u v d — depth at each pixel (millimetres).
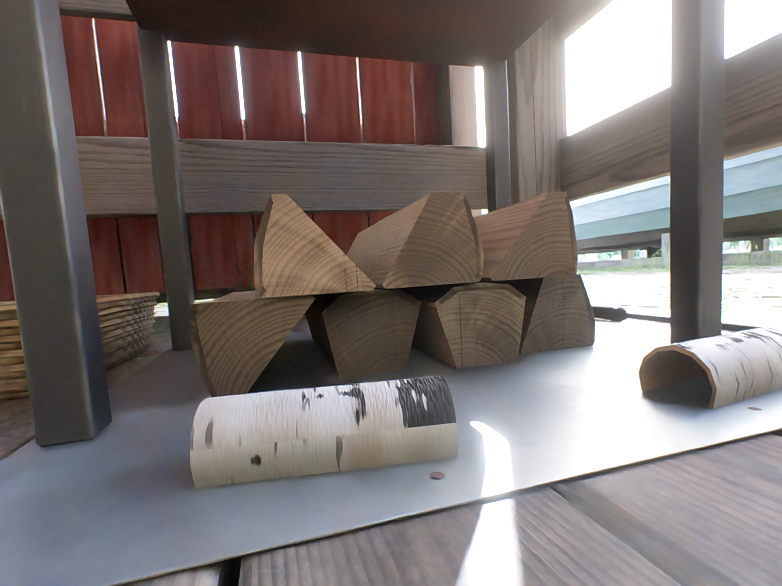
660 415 214
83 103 804
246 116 887
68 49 791
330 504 150
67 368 224
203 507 154
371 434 175
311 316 466
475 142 962
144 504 158
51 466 199
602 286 1300
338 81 935
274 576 119
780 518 130
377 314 337
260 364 289
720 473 159
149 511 153
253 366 288
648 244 3187
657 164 606
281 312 292
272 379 345
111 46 810
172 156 513
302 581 116
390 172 765
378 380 321
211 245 887
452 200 319
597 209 2921
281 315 292
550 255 345
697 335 352
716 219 347
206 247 884
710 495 145
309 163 723
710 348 232
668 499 144
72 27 791
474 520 139
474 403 252
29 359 219
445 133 974
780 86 456
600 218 2931
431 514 144
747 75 485
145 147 652
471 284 337
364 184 753
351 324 331
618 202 2746
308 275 290
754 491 146
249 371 287
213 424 172
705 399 234
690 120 342
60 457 209
